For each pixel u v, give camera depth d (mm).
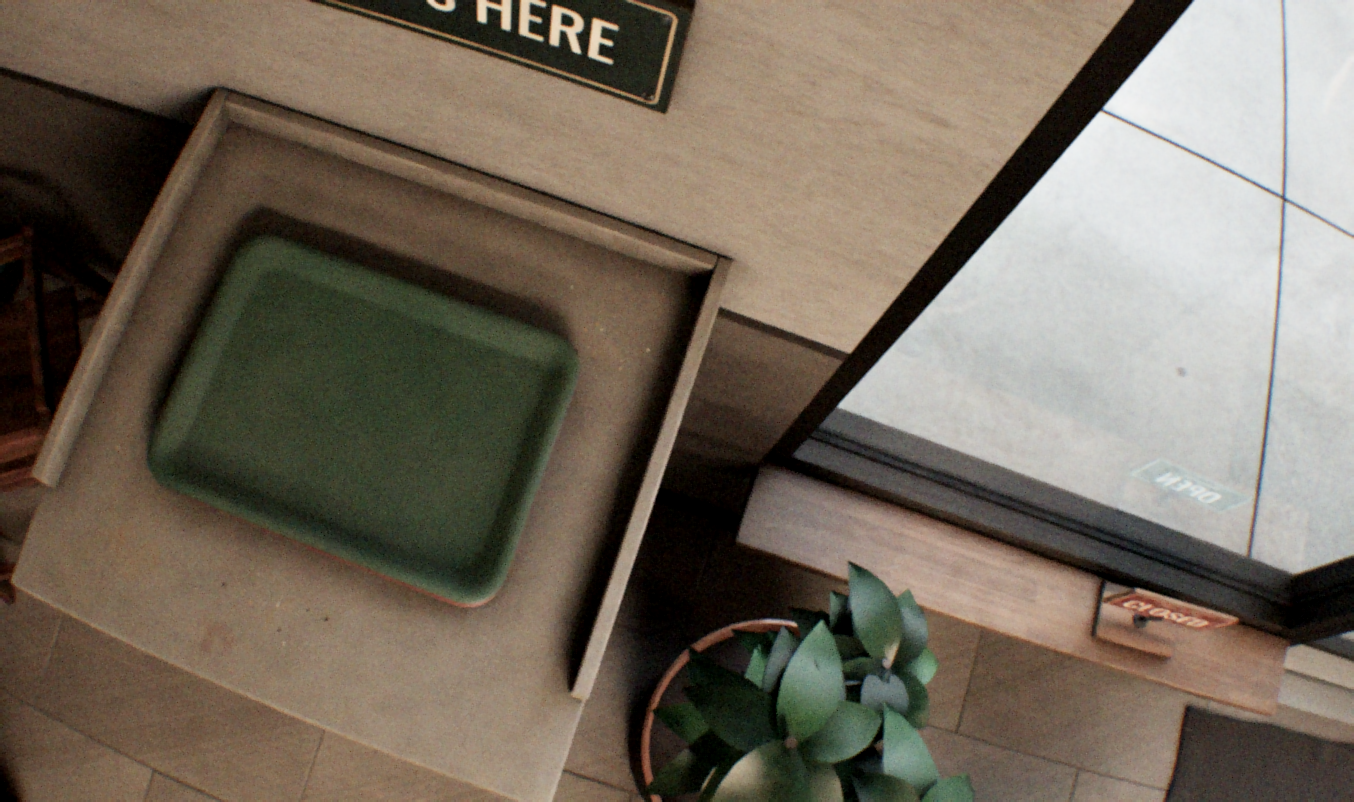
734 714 1196
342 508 1155
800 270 1248
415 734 1114
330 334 1209
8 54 1319
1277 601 1943
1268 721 2392
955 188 1007
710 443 1904
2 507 2136
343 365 1201
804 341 1415
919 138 956
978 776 2270
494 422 1206
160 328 1199
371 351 1210
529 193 1261
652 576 2305
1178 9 729
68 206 1830
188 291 1217
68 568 1105
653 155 1122
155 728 2062
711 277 1263
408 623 1147
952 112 907
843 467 1907
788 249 1213
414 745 1110
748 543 1887
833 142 1004
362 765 2109
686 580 2313
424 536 1159
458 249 1277
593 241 1295
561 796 2147
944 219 1060
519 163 1220
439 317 1224
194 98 1299
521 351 1230
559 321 1268
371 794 2094
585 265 1293
